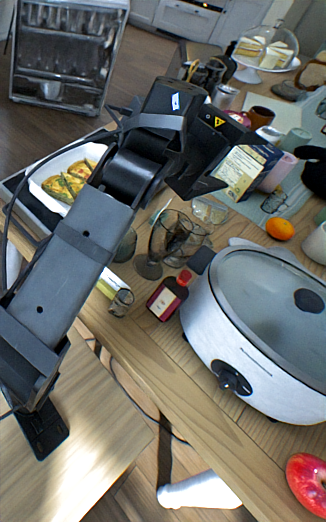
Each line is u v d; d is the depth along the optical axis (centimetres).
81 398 67.0
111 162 35.8
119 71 330.1
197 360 71.5
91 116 269.1
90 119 265.9
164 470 112.5
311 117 144.9
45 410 64.5
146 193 34.6
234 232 97.2
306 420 59.4
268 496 56.3
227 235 96.3
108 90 301.3
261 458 60.0
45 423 63.0
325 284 66.1
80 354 73.0
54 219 90.5
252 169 98.2
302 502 54.1
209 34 354.6
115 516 104.2
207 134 44.4
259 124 124.3
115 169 35.4
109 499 106.9
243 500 57.4
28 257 90.2
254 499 56.0
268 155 93.2
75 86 255.9
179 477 111.4
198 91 37.9
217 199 106.7
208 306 66.0
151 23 400.4
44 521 54.3
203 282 69.0
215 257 70.0
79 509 55.5
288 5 291.7
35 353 31.4
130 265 87.9
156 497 107.6
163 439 118.6
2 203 102.2
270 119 122.5
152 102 38.1
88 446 61.5
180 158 42.4
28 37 241.4
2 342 34.7
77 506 55.7
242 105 150.4
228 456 60.0
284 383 56.3
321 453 60.8
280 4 295.7
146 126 37.8
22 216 94.9
